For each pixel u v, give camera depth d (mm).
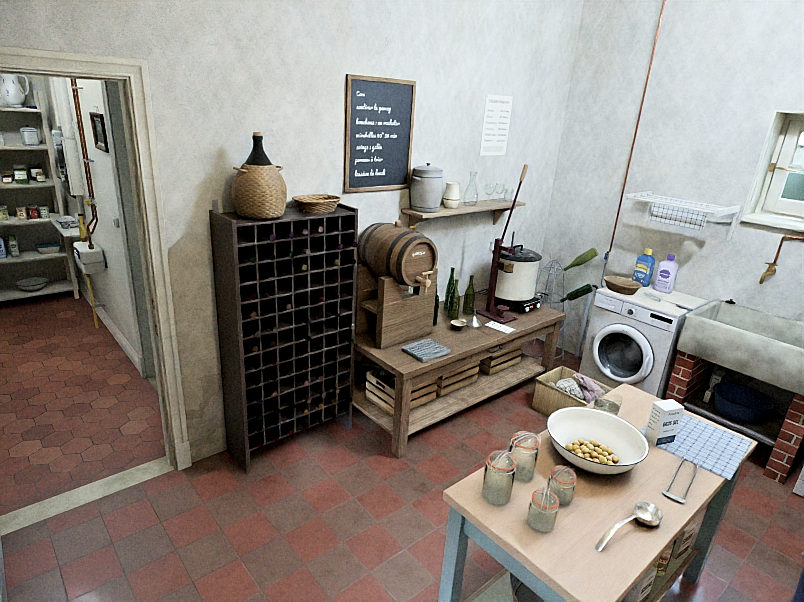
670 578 2228
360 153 3094
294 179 2876
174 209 2506
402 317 3210
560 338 4788
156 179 2389
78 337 4416
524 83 3871
